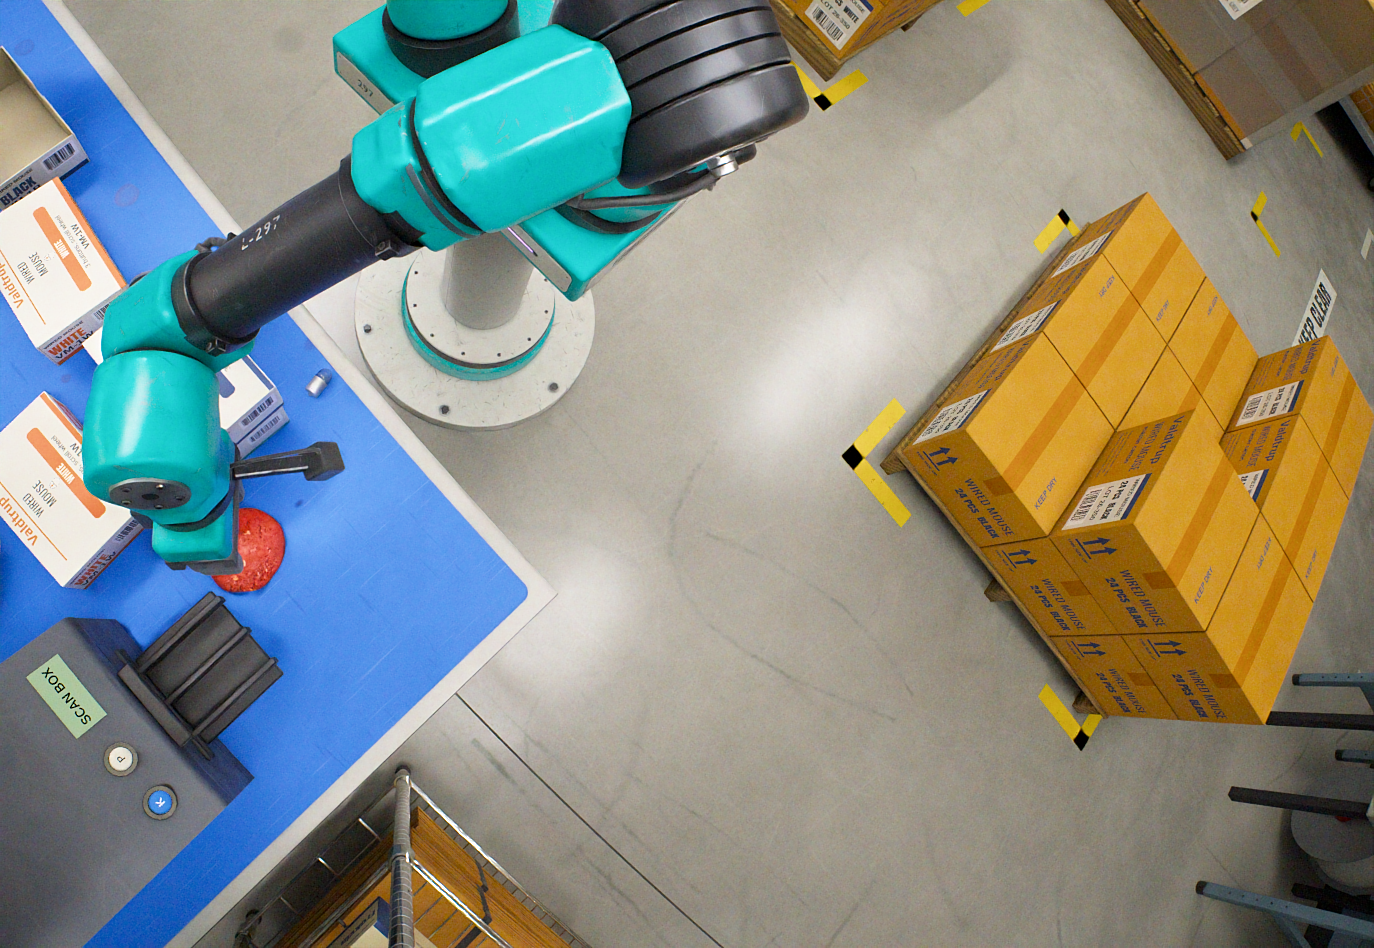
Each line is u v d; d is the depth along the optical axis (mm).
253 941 1336
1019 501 1727
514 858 1549
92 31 1523
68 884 459
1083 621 1838
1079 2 2846
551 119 345
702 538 1825
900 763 1895
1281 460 1757
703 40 333
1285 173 3225
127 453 388
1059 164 2543
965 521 1930
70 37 706
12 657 488
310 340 753
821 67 2198
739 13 338
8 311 645
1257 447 1882
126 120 716
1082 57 2753
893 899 1820
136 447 391
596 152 362
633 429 1817
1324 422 1875
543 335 1653
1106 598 1717
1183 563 1541
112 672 536
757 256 2022
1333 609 2713
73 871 463
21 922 439
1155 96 2896
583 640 1688
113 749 507
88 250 636
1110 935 2036
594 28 339
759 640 1827
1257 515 1681
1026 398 1787
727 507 1861
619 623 1722
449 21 859
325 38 1726
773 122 354
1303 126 3435
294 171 1648
